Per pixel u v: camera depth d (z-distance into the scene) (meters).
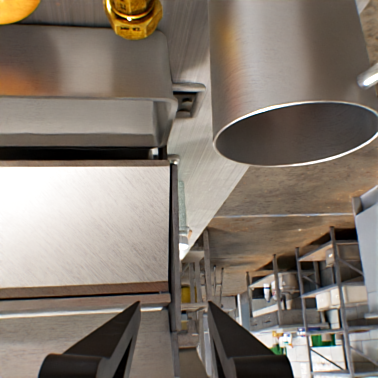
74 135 0.625
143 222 0.560
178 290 0.551
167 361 0.555
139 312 0.249
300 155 0.488
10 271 0.549
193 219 1.342
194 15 0.535
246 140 0.484
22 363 0.536
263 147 0.489
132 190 0.550
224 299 10.580
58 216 0.544
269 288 7.204
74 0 0.502
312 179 3.618
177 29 0.557
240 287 9.425
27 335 0.556
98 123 0.634
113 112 0.640
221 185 1.084
